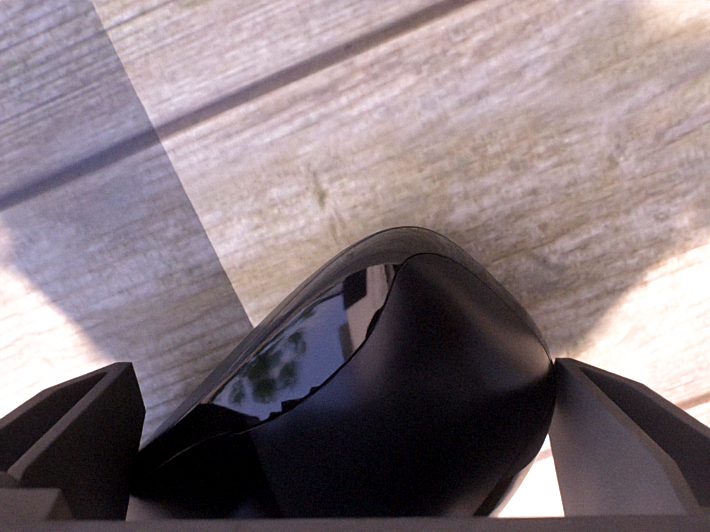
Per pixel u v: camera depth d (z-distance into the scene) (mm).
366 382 92
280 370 96
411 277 98
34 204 116
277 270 122
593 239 121
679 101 113
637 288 124
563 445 111
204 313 124
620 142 115
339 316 96
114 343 126
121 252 120
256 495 96
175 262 121
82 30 107
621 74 111
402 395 92
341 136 114
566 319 126
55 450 85
